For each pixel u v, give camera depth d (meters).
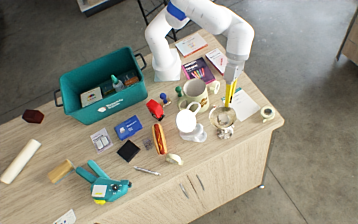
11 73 3.058
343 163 1.812
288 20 2.632
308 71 2.265
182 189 1.095
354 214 1.640
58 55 3.063
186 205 1.393
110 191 0.974
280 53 2.430
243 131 1.042
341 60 2.258
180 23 0.892
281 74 2.304
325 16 2.562
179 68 1.268
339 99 2.070
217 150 1.021
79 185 1.059
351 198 1.689
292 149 1.933
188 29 2.856
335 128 1.953
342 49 2.146
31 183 1.108
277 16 2.692
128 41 2.948
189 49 1.321
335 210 1.672
